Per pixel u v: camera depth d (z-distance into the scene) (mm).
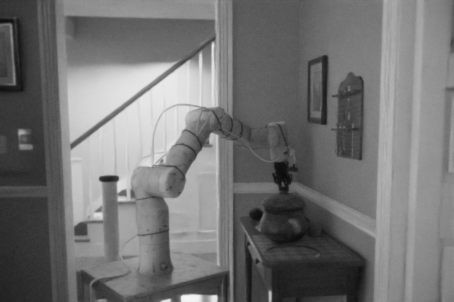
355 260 1628
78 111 5158
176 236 4458
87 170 5244
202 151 4394
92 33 5081
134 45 5149
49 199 2579
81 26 5059
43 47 2485
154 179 1688
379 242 1515
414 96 1366
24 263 2621
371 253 1621
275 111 2694
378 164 1504
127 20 5110
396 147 1416
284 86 2683
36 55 2502
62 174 2589
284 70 2673
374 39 1567
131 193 4831
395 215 1441
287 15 2639
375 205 1579
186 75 5254
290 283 1641
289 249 1778
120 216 4372
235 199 2725
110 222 2879
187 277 1708
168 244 1789
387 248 1460
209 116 1860
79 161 5212
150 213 1725
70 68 5096
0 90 2475
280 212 1844
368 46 1621
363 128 1680
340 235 1962
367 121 1641
